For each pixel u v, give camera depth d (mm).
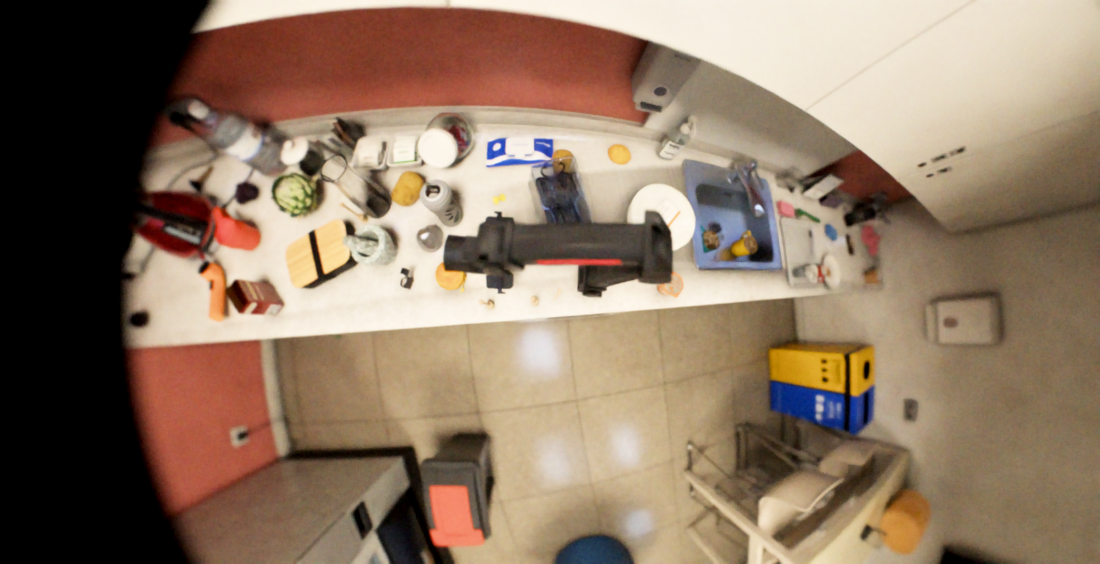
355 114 382
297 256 323
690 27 209
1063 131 195
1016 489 686
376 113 412
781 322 2309
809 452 2228
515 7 154
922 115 300
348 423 863
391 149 447
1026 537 549
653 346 1742
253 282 253
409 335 1097
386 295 479
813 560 796
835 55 228
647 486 1631
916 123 324
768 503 1209
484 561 1084
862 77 255
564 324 1504
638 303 788
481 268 375
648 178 836
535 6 159
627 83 589
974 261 1023
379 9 203
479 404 1243
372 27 226
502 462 1255
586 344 1552
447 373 1180
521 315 640
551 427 1410
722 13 190
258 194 277
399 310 494
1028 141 264
